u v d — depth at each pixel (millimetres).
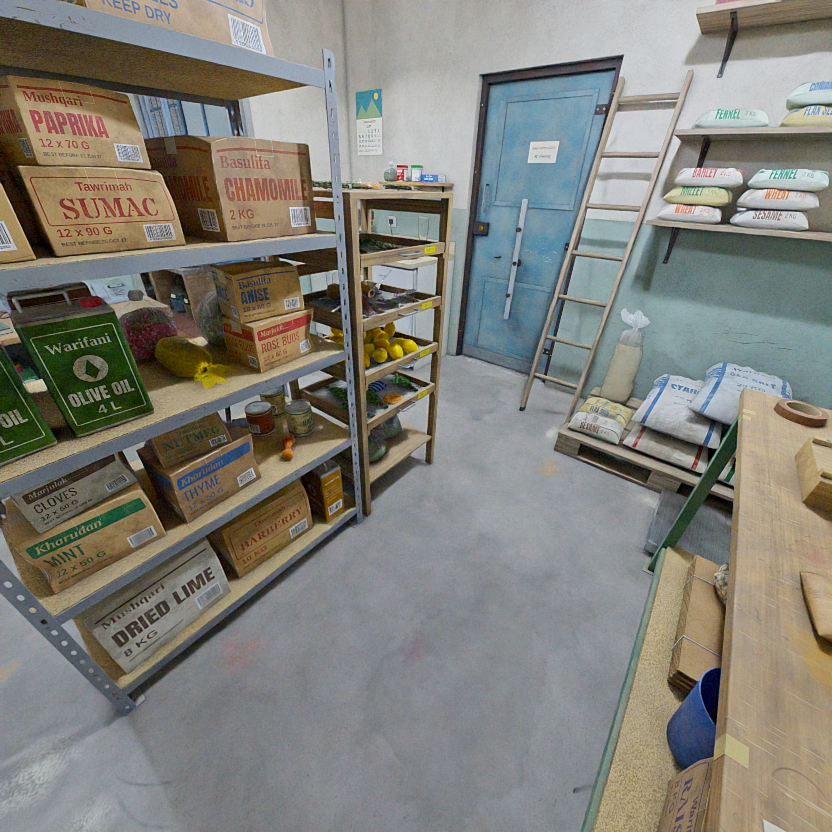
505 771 1031
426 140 2853
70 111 638
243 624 1361
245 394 1047
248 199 899
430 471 2123
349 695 1180
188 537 1066
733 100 1792
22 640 1281
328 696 1176
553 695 1194
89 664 962
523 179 2622
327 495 1556
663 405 1955
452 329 3431
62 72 864
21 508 789
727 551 1597
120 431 847
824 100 1486
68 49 708
